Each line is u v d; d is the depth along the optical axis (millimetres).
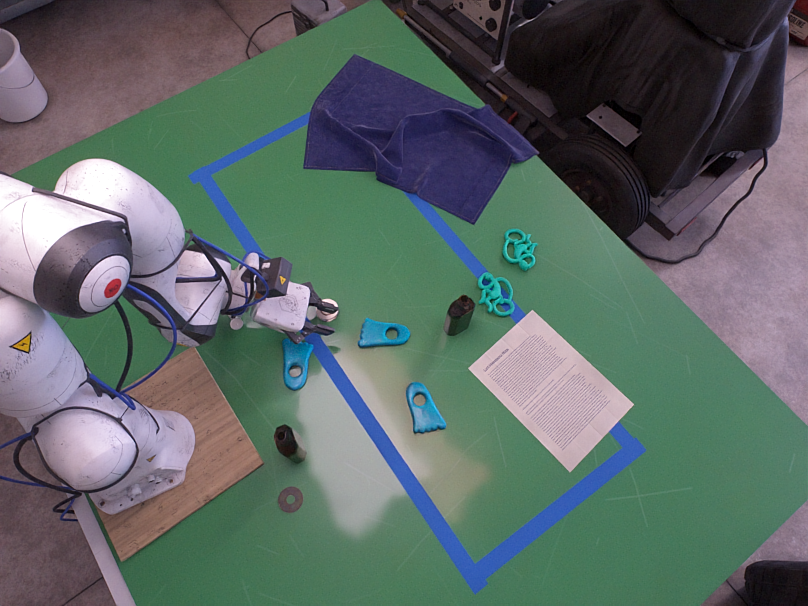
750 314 2016
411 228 1315
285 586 1006
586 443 1115
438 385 1161
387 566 1021
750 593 1456
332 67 1522
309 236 1304
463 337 1205
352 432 1119
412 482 1081
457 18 2248
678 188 1883
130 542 1023
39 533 1694
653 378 1172
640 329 1217
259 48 2529
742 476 1092
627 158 1770
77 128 2330
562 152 1887
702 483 1086
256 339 1198
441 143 1417
